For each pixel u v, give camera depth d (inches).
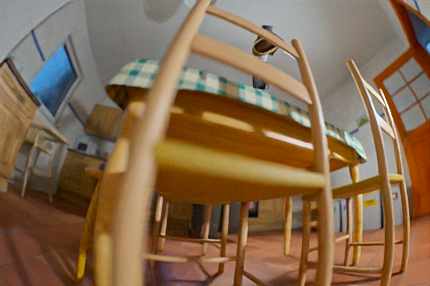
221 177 7.28
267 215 112.31
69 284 7.37
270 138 19.88
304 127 22.88
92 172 17.15
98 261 7.91
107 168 11.60
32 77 35.08
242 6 57.46
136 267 3.99
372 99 61.66
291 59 82.11
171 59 7.79
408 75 30.78
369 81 63.16
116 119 112.44
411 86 30.08
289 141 20.48
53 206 37.69
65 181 71.93
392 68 40.33
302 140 21.66
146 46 81.67
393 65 39.22
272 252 42.33
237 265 17.28
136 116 14.37
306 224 19.70
